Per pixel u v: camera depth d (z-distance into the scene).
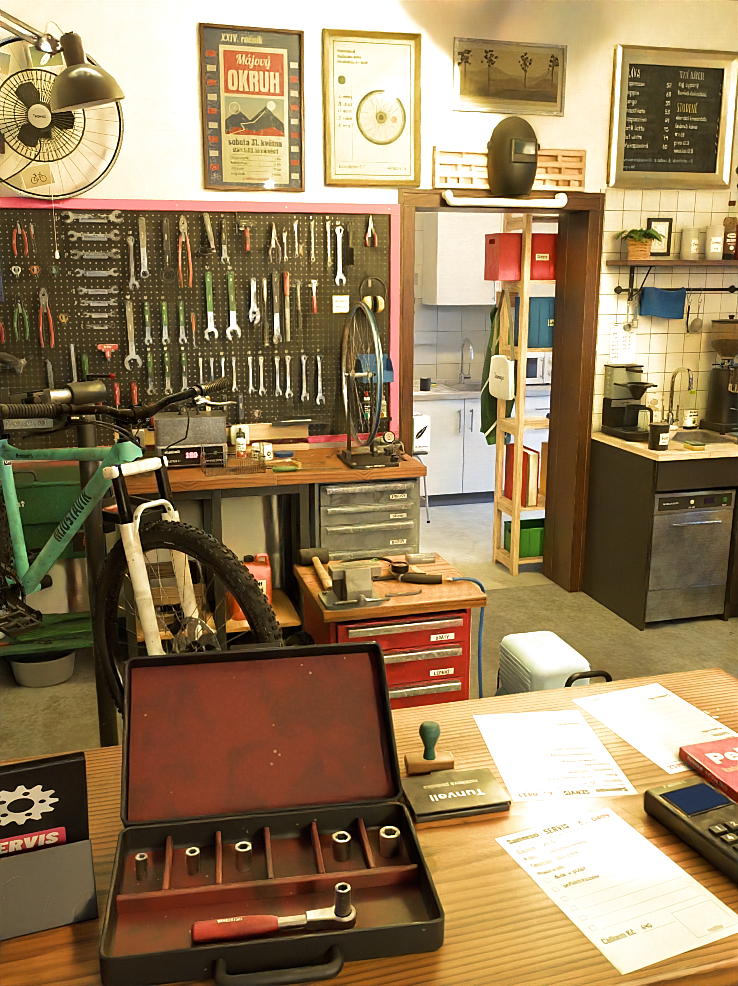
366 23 4.000
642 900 0.874
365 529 3.961
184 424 3.854
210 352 4.122
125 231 3.912
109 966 0.757
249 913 0.849
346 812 0.970
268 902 0.864
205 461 3.745
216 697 1.047
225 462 3.765
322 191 4.113
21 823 0.856
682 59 4.390
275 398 4.249
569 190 4.378
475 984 0.772
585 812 1.018
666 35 4.371
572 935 0.829
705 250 4.535
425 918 0.842
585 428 4.718
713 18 4.414
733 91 4.485
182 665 1.065
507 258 4.805
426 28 4.071
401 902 0.864
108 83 2.192
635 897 0.879
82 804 0.868
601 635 4.342
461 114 4.199
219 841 0.932
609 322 4.626
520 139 4.090
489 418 5.285
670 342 4.744
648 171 4.494
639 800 1.041
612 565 4.611
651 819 1.005
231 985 0.746
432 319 6.977
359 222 4.166
